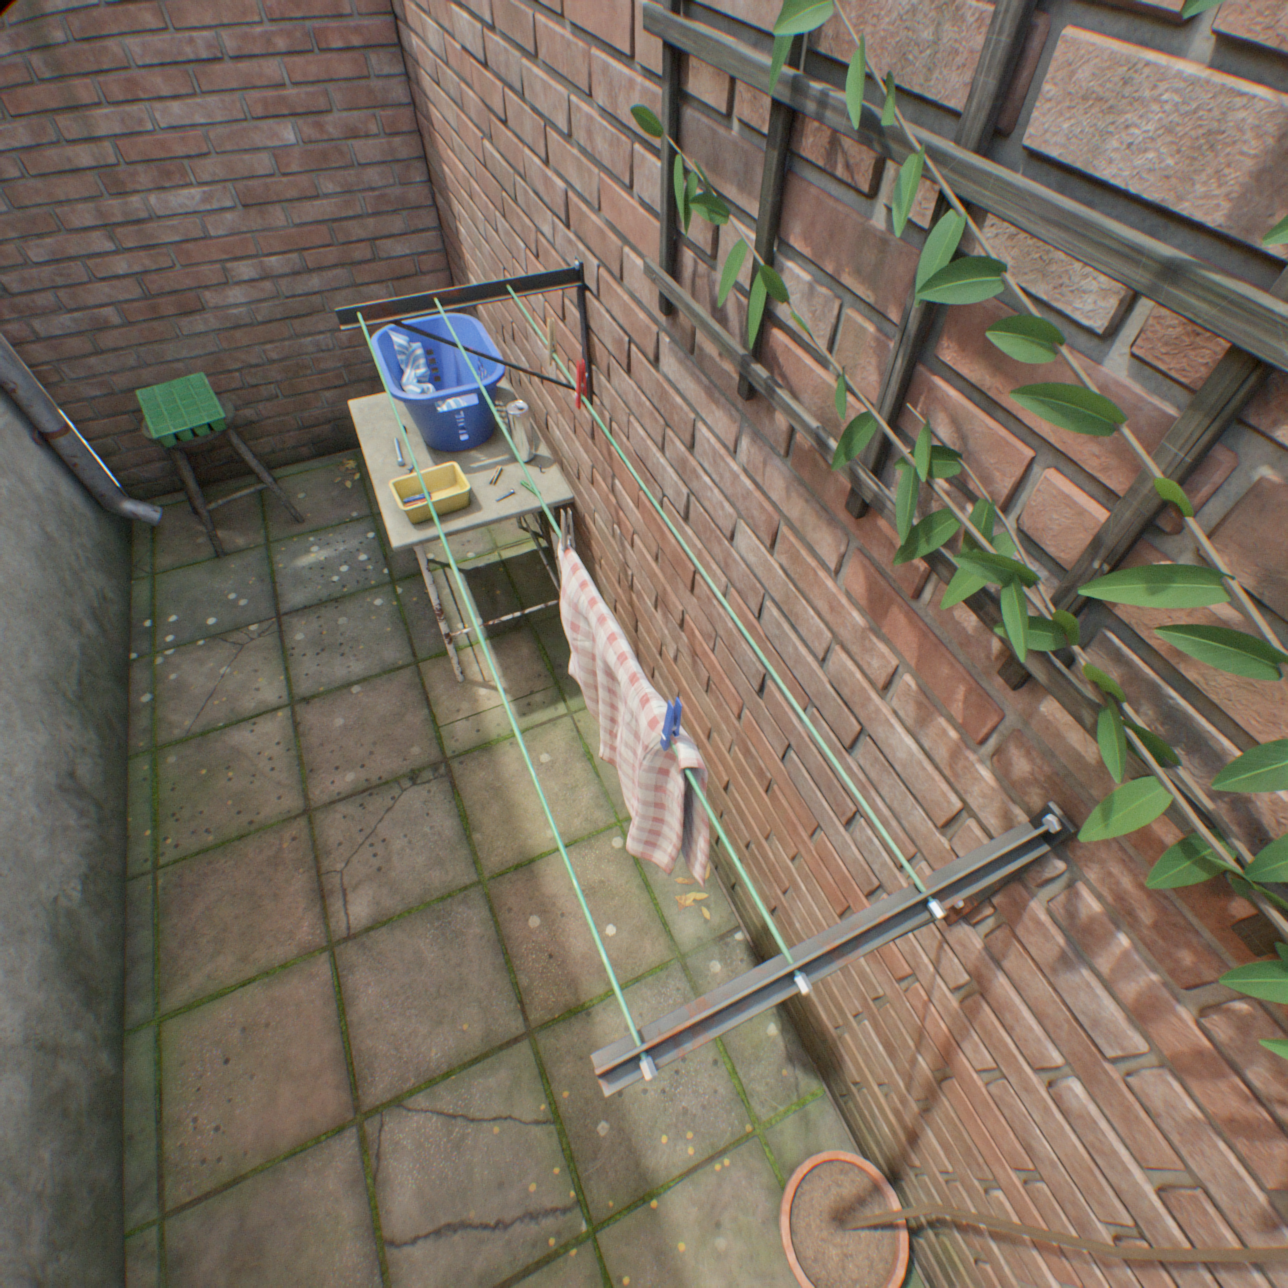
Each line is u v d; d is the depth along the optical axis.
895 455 0.614
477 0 1.239
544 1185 1.392
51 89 1.744
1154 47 0.338
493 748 2.018
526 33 1.080
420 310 1.139
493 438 1.896
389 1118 1.453
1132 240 0.350
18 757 1.515
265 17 1.834
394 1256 1.317
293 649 2.218
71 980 1.434
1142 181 0.358
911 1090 1.068
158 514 2.418
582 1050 1.544
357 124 2.088
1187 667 0.425
